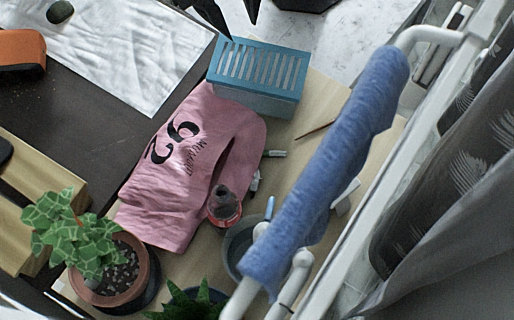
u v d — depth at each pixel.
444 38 0.492
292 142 0.990
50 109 1.119
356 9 1.266
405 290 0.663
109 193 1.064
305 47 1.235
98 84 1.136
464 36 0.469
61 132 1.103
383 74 0.484
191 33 1.173
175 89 1.133
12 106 1.121
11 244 0.947
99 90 1.133
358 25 1.253
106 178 1.073
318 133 0.995
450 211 0.510
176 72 1.145
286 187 0.963
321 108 1.011
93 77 1.140
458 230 0.481
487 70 1.090
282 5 1.259
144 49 1.161
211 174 0.915
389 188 0.420
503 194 0.393
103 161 1.084
